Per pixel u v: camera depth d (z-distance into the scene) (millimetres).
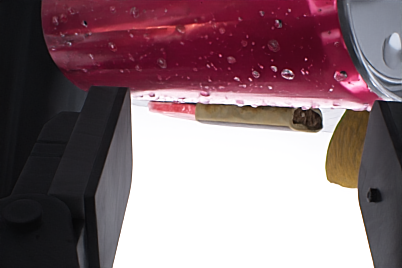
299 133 1169
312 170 1173
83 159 103
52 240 86
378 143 120
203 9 162
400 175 105
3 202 92
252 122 702
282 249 1179
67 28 214
